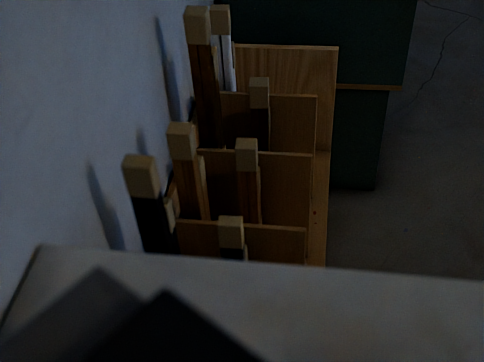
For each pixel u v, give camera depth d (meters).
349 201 1.901
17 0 0.593
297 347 0.553
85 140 0.774
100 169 0.831
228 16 1.216
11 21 0.584
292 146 1.392
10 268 0.609
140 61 0.977
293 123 1.343
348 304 0.583
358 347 0.550
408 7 1.468
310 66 1.450
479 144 2.058
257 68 1.476
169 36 1.142
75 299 0.428
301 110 1.314
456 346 0.546
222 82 1.333
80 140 0.758
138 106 0.980
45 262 0.641
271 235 1.037
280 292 0.597
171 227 0.857
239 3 1.524
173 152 0.967
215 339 0.382
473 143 2.063
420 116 2.183
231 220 0.934
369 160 1.845
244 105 1.327
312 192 1.491
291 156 1.157
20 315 0.596
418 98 2.259
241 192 1.134
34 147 0.642
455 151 2.040
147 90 1.023
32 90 0.631
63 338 0.406
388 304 0.581
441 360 0.537
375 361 0.539
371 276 0.605
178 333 0.386
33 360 0.396
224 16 1.215
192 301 0.595
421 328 0.561
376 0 1.467
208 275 0.617
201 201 1.066
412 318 0.569
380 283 0.598
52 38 0.669
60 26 0.687
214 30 1.241
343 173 1.899
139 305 0.421
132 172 0.747
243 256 0.985
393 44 1.543
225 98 1.321
